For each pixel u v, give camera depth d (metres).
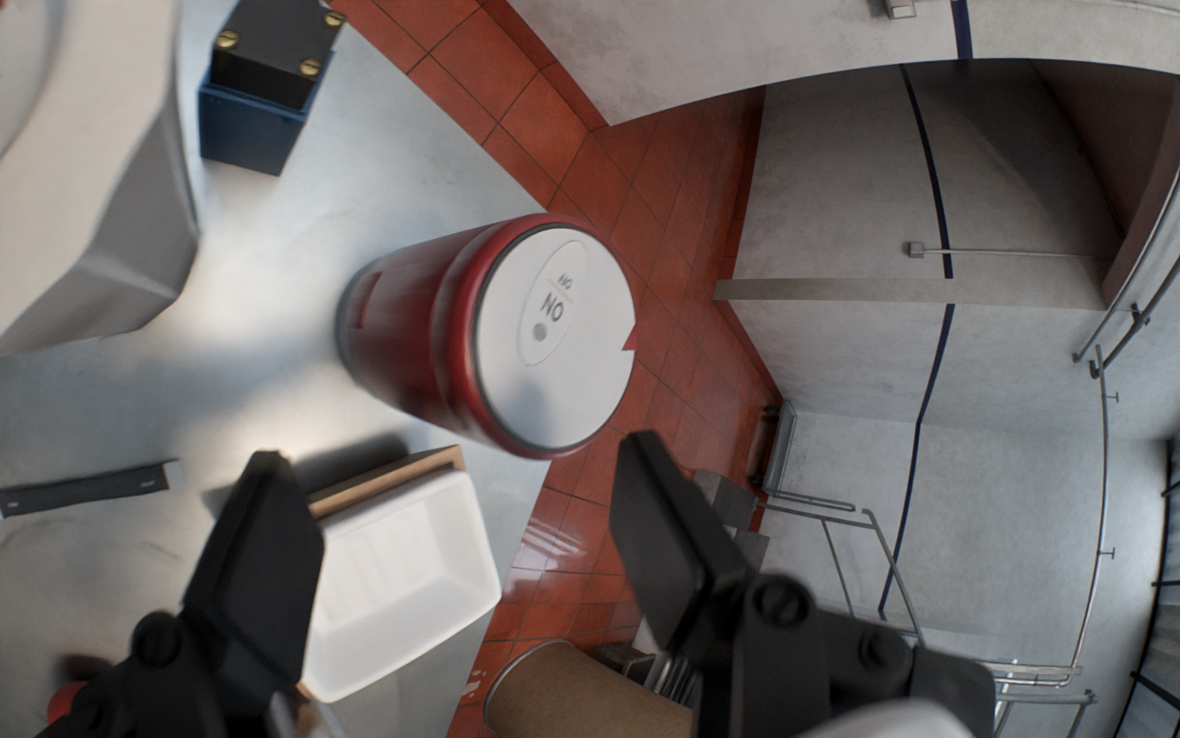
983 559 2.037
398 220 0.193
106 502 0.084
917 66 2.226
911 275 1.744
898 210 1.930
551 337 0.117
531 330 0.111
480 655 1.230
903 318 1.831
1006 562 1.888
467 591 0.188
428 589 0.182
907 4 0.608
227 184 0.126
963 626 1.765
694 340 2.290
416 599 0.175
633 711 1.086
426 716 0.197
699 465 2.450
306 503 0.071
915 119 2.076
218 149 0.110
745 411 3.021
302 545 0.065
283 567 0.055
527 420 0.112
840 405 3.197
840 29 0.805
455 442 0.226
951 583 2.121
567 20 1.096
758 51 0.988
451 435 0.224
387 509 0.146
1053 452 1.970
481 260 0.100
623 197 1.741
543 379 0.116
